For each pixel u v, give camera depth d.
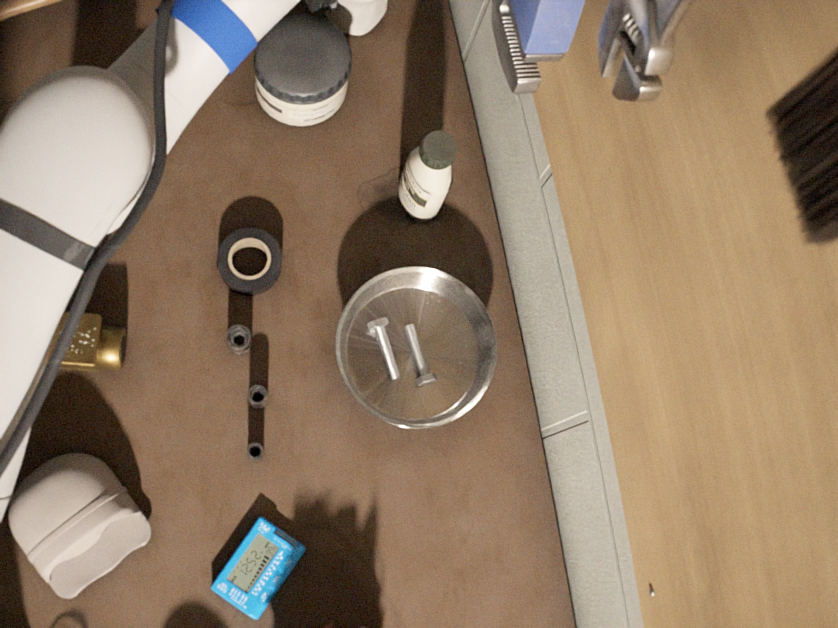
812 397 0.378
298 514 0.806
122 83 0.460
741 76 0.398
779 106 0.286
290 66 0.836
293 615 0.783
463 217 0.900
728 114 0.417
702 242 0.465
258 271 0.856
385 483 0.825
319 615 0.786
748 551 0.449
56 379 0.802
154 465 0.797
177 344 0.828
